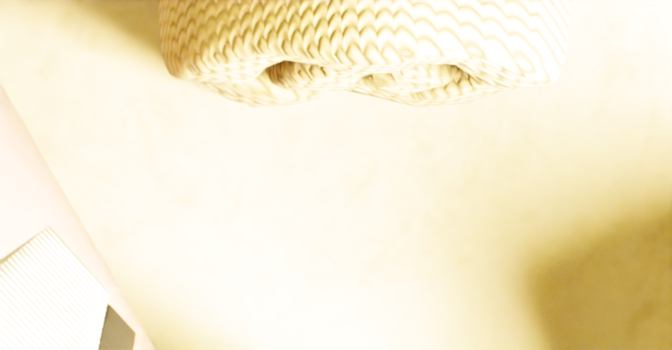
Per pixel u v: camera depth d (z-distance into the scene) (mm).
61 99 282
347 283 288
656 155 294
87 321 54
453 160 290
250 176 286
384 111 288
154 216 284
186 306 285
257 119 286
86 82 283
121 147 283
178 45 243
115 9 283
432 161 289
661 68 294
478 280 291
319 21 229
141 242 284
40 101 282
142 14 283
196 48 240
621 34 293
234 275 286
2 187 242
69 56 282
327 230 288
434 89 264
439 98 267
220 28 237
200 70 243
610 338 294
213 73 245
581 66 292
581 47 292
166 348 285
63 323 52
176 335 285
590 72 292
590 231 293
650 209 294
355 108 288
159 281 285
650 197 294
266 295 287
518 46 239
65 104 282
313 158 287
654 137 294
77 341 52
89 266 247
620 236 293
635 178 293
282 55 235
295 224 287
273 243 287
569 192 292
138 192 284
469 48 235
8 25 281
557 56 246
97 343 53
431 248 290
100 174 283
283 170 287
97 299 55
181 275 285
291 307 287
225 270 286
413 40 230
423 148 289
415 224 289
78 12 282
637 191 294
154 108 284
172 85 284
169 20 244
